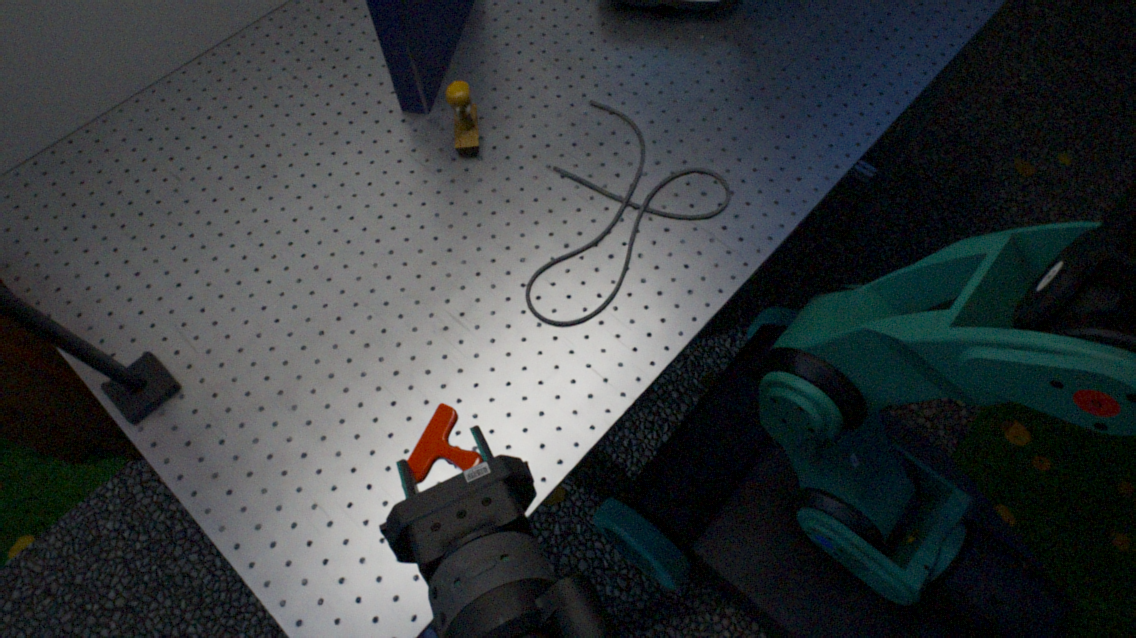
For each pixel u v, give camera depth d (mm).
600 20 996
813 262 1632
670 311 768
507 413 717
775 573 1146
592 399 720
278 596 633
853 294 811
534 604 416
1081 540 1328
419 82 864
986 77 1909
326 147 888
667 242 812
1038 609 945
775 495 1207
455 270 797
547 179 859
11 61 804
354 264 803
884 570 1003
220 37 978
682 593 1290
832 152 873
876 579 1027
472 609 417
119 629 1274
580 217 831
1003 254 638
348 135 898
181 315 774
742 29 983
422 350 749
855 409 796
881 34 974
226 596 1299
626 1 989
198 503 674
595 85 938
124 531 1358
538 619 412
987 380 577
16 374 1085
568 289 783
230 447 700
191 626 1275
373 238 820
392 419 712
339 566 645
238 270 801
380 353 748
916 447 1244
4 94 819
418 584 636
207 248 816
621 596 1289
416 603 628
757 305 1579
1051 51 1953
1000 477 1387
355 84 943
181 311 776
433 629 1075
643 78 940
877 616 1113
